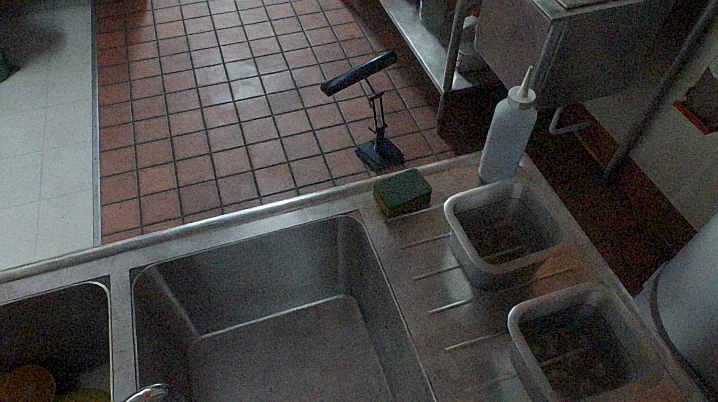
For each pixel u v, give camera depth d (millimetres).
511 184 836
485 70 2243
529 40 1561
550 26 1375
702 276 1196
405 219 915
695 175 1783
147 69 2616
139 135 2318
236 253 900
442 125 2314
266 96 2499
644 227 2032
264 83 2558
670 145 1857
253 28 2855
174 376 921
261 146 2284
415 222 911
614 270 1904
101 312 901
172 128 2349
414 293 822
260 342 1069
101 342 971
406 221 912
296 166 2211
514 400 719
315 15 2944
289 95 2503
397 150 2221
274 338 1075
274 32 2837
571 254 872
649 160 1971
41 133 2318
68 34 2798
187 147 2274
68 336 922
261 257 934
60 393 999
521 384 733
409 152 2271
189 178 2161
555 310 727
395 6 2556
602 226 2030
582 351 763
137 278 835
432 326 787
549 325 761
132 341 767
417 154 2264
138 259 856
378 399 999
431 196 948
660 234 2001
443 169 987
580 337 778
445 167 988
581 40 1484
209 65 2644
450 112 2440
